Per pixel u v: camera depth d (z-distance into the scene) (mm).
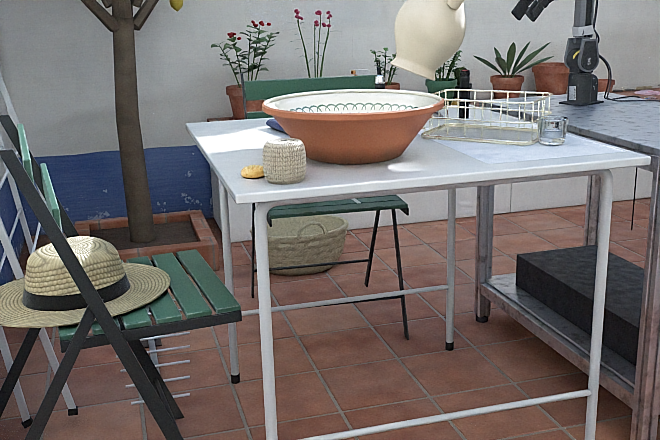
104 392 2196
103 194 3685
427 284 2926
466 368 2278
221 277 3053
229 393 2171
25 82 3469
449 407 2070
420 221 3692
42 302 1560
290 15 3706
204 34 3622
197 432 1984
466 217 3758
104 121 3602
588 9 2196
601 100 2339
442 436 1938
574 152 1586
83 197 3664
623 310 2013
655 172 1672
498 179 1459
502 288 2456
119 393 2188
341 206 2276
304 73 3796
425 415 2035
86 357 2410
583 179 3875
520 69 4101
